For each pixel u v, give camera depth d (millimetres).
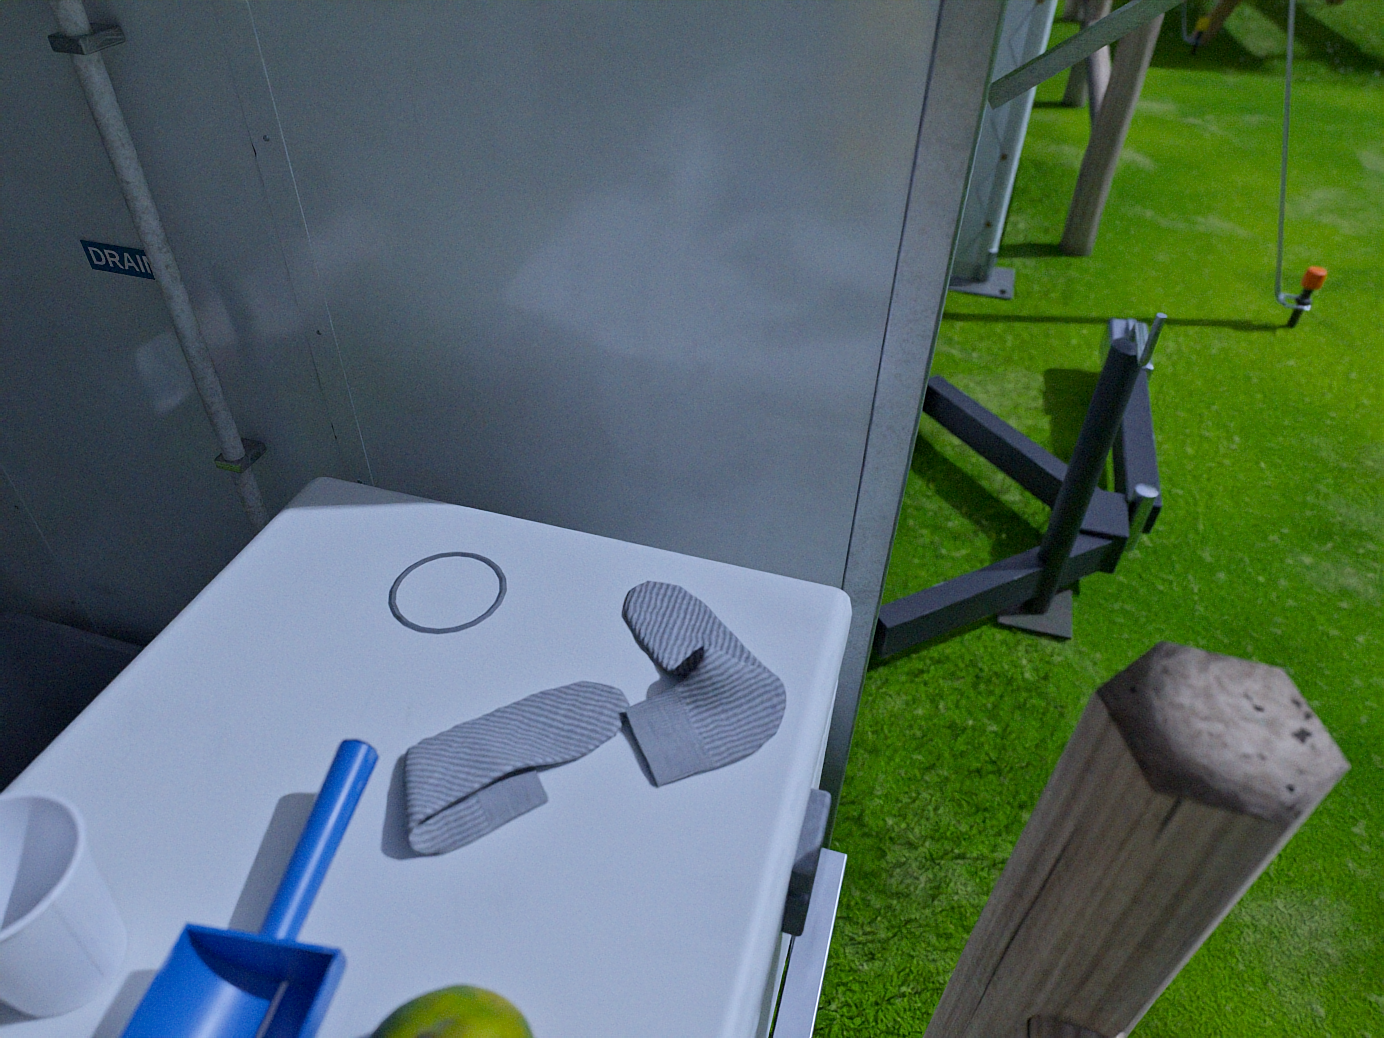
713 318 751
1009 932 575
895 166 637
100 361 1003
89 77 730
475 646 649
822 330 730
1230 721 450
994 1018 605
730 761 578
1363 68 4795
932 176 630
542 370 835
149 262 832
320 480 784
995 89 1134
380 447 959
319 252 826
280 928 458
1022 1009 571
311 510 755
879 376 736
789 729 600
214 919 501
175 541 1176
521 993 475
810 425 788
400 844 536
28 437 1128
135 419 1047
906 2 574
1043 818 524
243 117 762
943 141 614
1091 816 473
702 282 734
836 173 651
